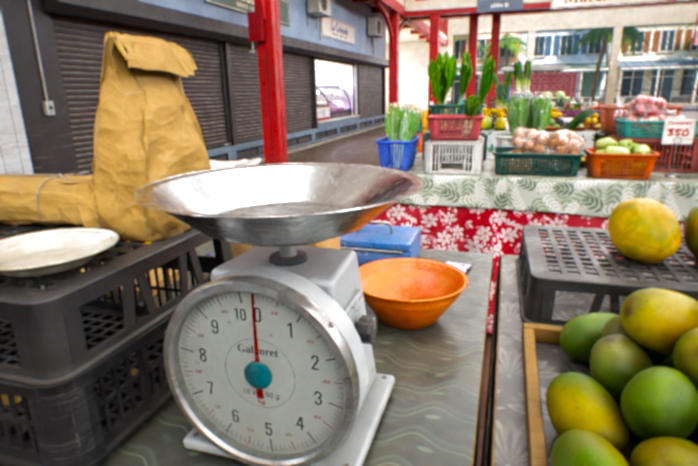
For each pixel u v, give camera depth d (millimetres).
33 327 513
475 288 1095
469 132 2598
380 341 871
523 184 2430
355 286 620
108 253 663
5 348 846
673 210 2256
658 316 595
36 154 5088
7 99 4389
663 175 2429
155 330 660
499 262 1316
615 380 611
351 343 511
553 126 4996
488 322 2644
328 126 13382
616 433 554
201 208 605
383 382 708
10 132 4435
